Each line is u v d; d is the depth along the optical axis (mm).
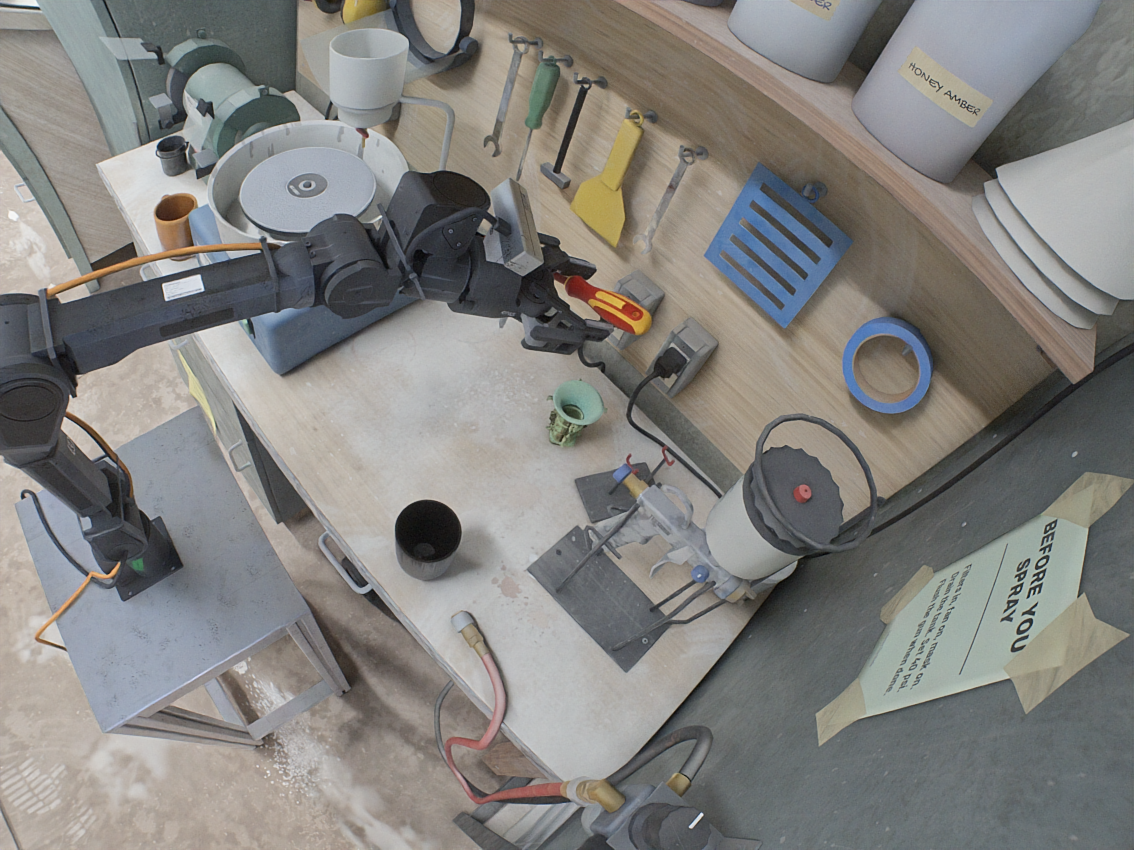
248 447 1164
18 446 356
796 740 430
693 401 909
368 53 658
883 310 613
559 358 998
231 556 705
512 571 799
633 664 770
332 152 835
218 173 743
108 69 968
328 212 769
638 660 776
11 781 1080
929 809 235
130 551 562
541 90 721
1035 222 323
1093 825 174
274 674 1390
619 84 688
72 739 1143
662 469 941
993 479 486
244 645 656
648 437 955
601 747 707
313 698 1273
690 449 995
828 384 720
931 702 312
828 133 385
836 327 670
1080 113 382
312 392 851
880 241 572
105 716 556
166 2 878
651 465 939
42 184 1373
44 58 1202
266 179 775
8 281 1690
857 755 335
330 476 796
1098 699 205
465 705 1489
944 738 271
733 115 611
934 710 302
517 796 647
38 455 397
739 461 905
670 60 620
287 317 756
